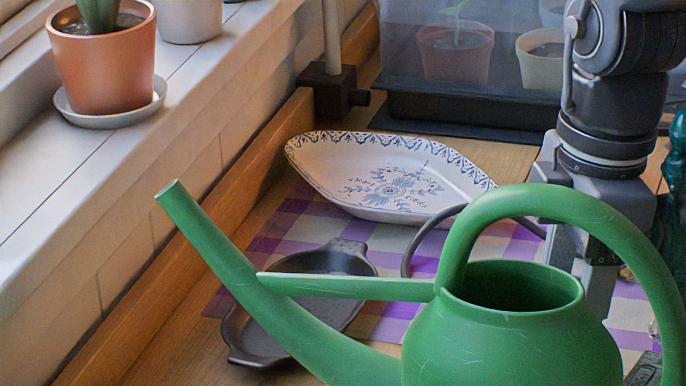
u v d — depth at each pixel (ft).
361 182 4.814
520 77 5.459
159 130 4.043
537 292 3.455
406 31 5.947
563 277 3.354
